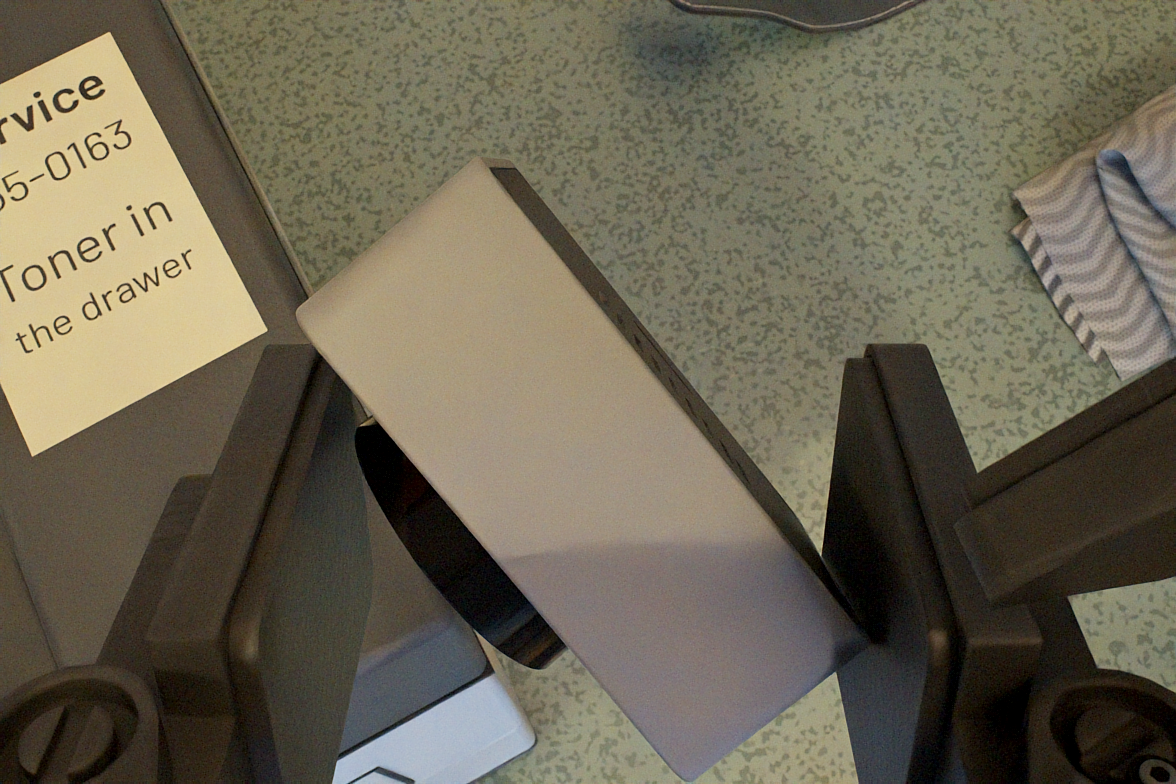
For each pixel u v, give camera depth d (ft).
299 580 0.335
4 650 0.758
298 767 0.334
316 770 0.355
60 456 0.735
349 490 0.401
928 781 0.314
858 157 1.725
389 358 0.336
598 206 1.708
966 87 1.761
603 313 0.334
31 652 0.756
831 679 1.477
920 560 0.310
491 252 0.332
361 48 1.809
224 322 0.762
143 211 0.791
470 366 0.336
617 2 1.826
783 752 1.450
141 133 0.811
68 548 0.716
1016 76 1.765
